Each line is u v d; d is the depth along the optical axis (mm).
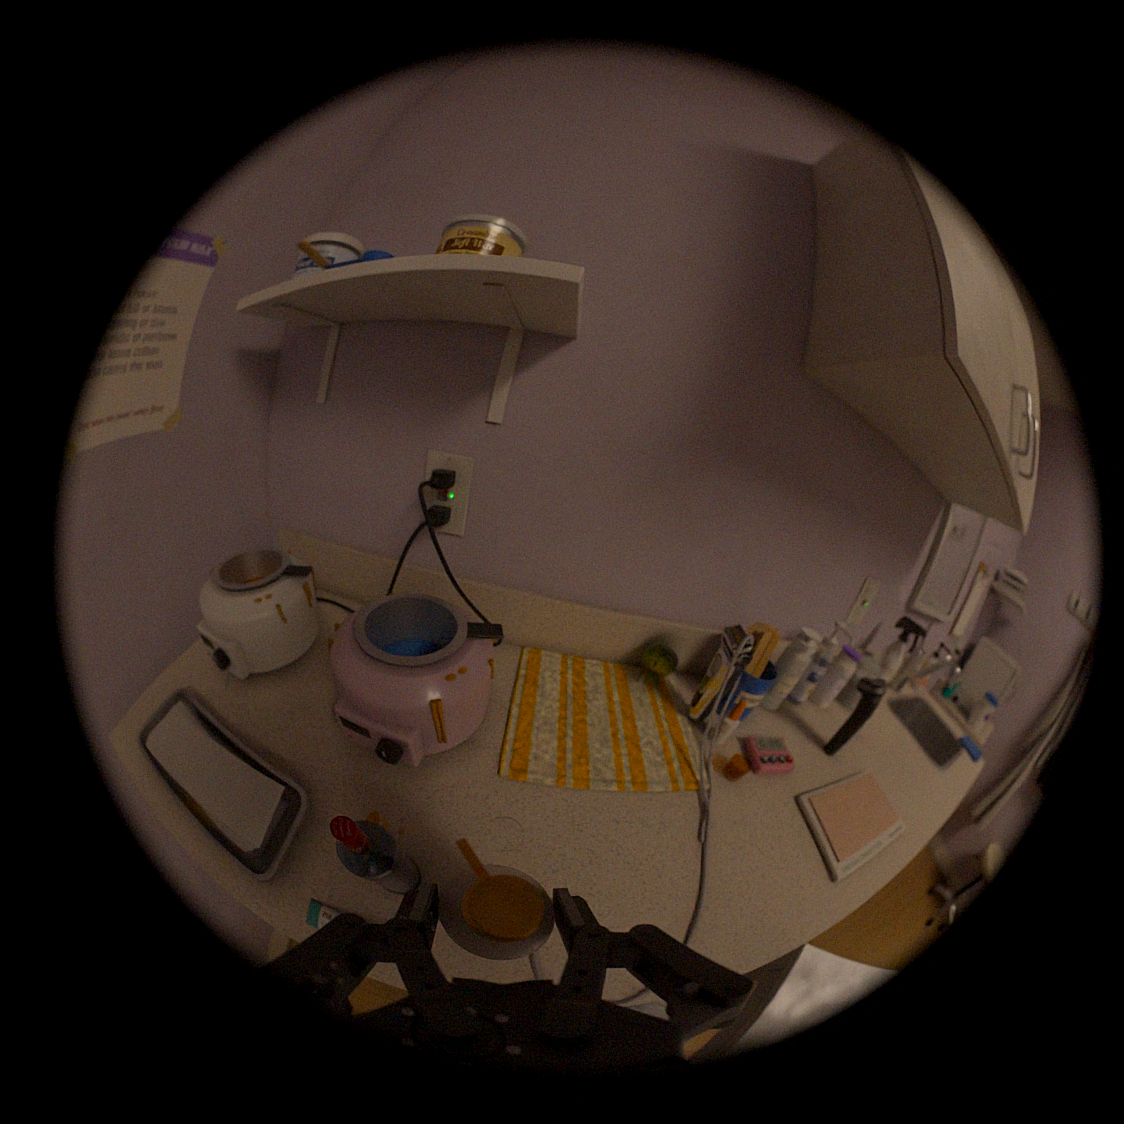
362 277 163
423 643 345
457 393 353
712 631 483
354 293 195
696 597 475
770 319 306
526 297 224
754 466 395
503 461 391
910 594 500
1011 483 125
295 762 184
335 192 146
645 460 393
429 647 342
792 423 367
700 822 251
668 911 151
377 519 415
